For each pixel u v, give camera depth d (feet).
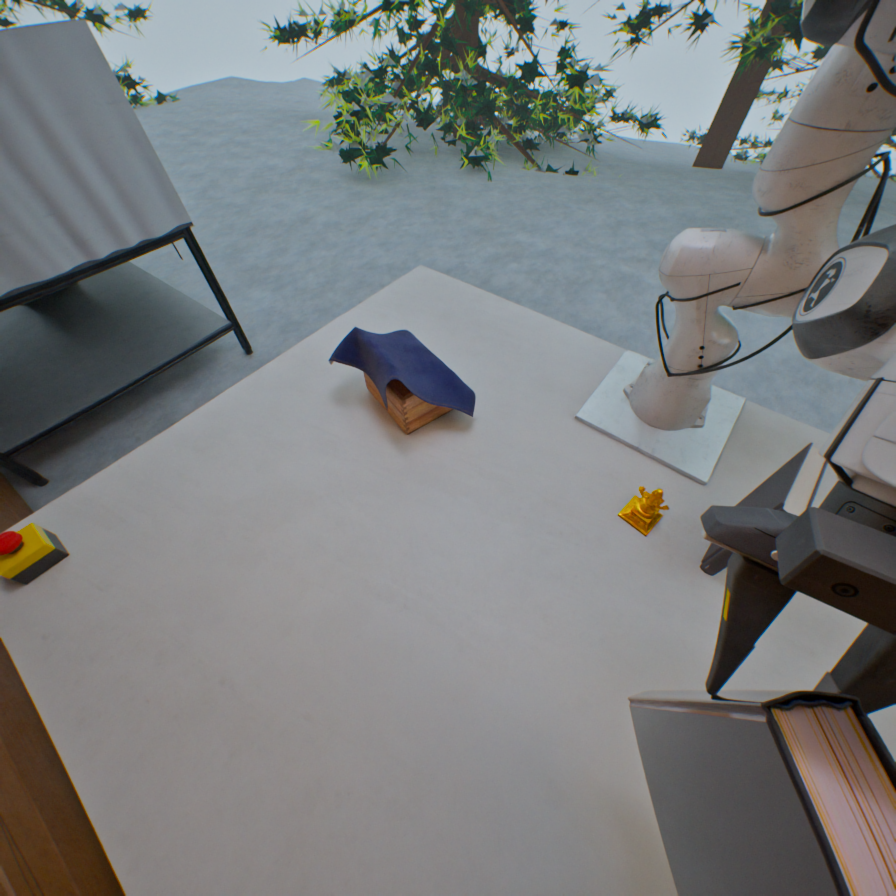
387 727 1.875
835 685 0.780
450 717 1.894
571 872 1.588
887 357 0.724
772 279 1.977
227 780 1.775
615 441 2.878
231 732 1.877
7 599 2.284
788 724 0.668
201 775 1.788
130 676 2.029
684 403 2.714
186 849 1.653
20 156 4.330
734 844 0.802
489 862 1.607
